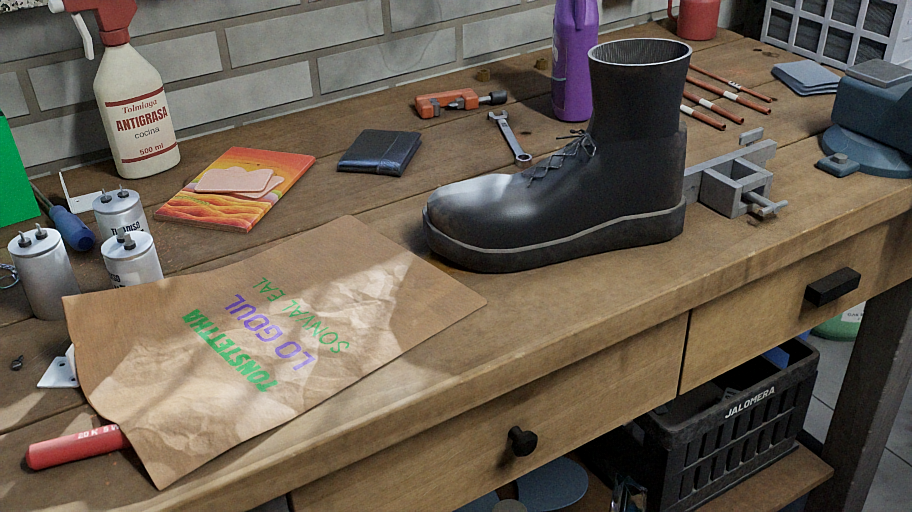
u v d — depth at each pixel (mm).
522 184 930
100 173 1157
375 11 1329
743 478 1522
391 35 1364
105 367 801
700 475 1434
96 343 802
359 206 1060
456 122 1260
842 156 1090
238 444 725
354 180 1118
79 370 780
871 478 1562
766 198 1025
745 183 990
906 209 1087
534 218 906
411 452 828
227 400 750
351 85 1369
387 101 1334
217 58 1231
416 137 1187
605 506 1492
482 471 905
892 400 1433
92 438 709
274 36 1261
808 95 1303
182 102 1235
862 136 1114
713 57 1449
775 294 1055
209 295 905
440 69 1445
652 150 906
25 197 1044
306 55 1302
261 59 1267
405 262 948
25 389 793
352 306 883
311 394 772
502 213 902
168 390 777
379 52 1367
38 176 1177
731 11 1757
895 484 1787
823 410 1975
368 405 761
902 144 1065
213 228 1023
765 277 1023
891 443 1883
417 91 1364
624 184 918
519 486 1521
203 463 702
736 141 1179
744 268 949
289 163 1143
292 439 728
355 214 1051
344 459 750
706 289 928
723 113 1245
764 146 1068
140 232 860
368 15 1326
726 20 1762
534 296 890
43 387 794
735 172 1047
